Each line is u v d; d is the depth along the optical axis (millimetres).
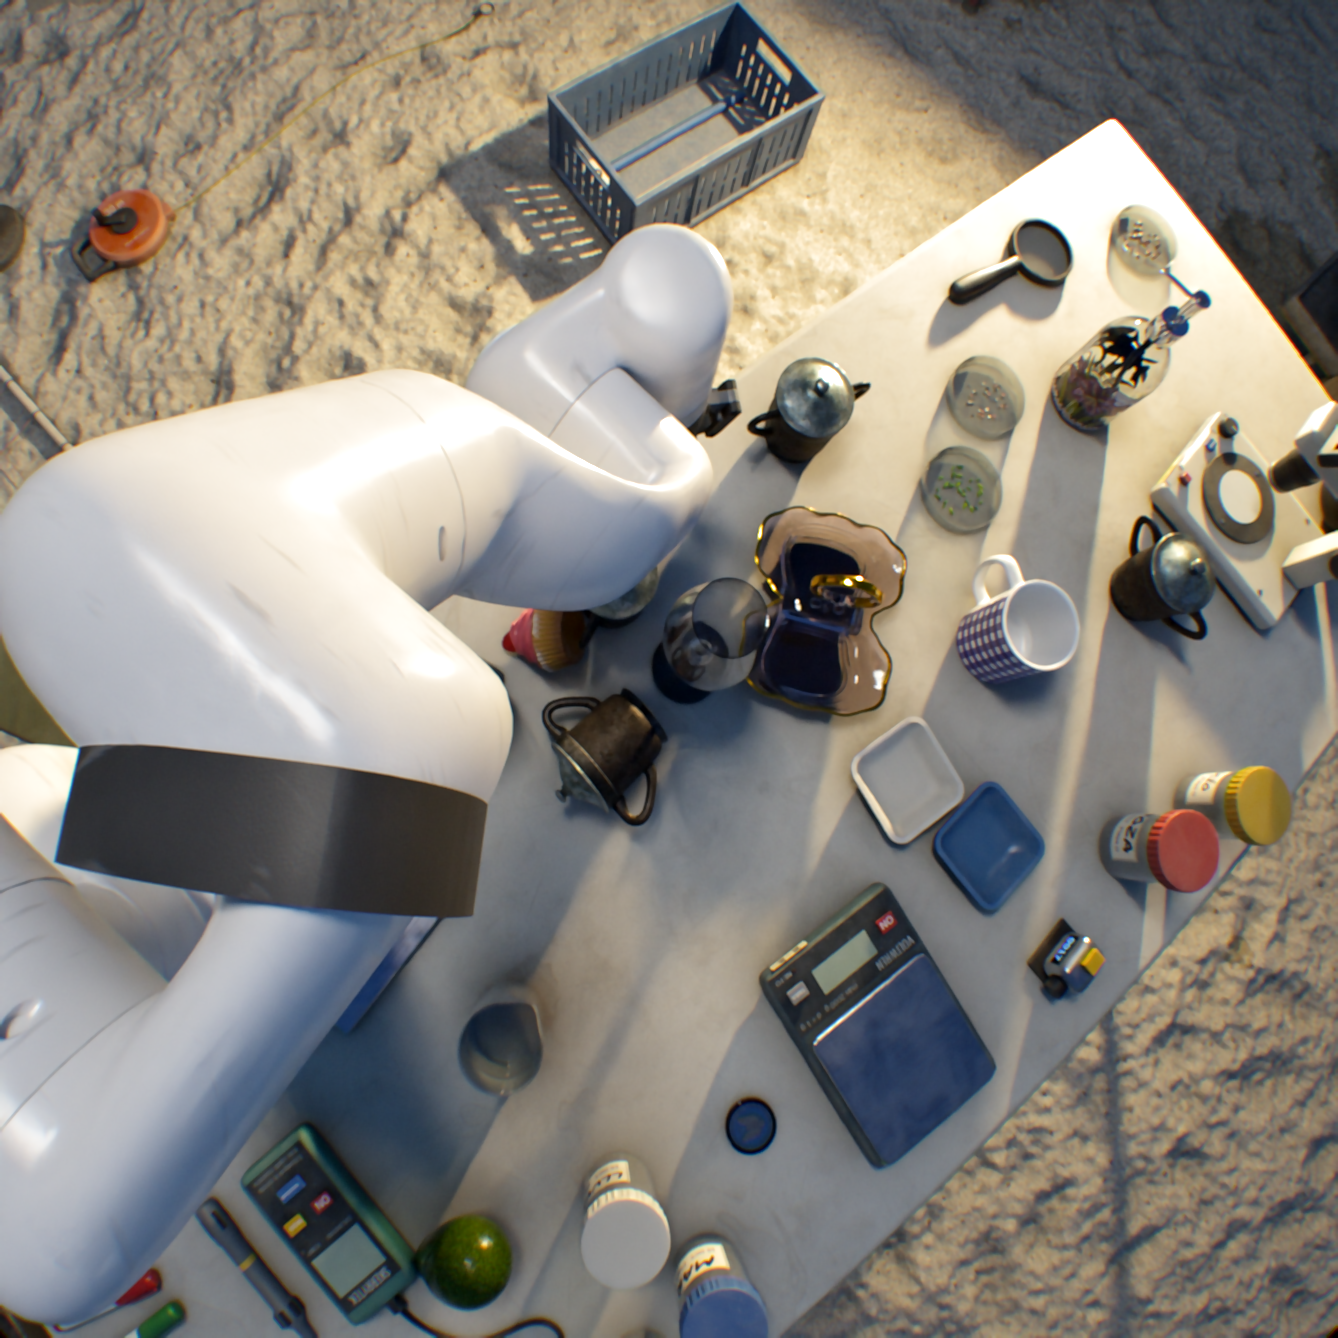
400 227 1646
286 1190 642
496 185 1689
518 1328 669
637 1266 607
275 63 1687
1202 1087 1522
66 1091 152
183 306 1563
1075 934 770
